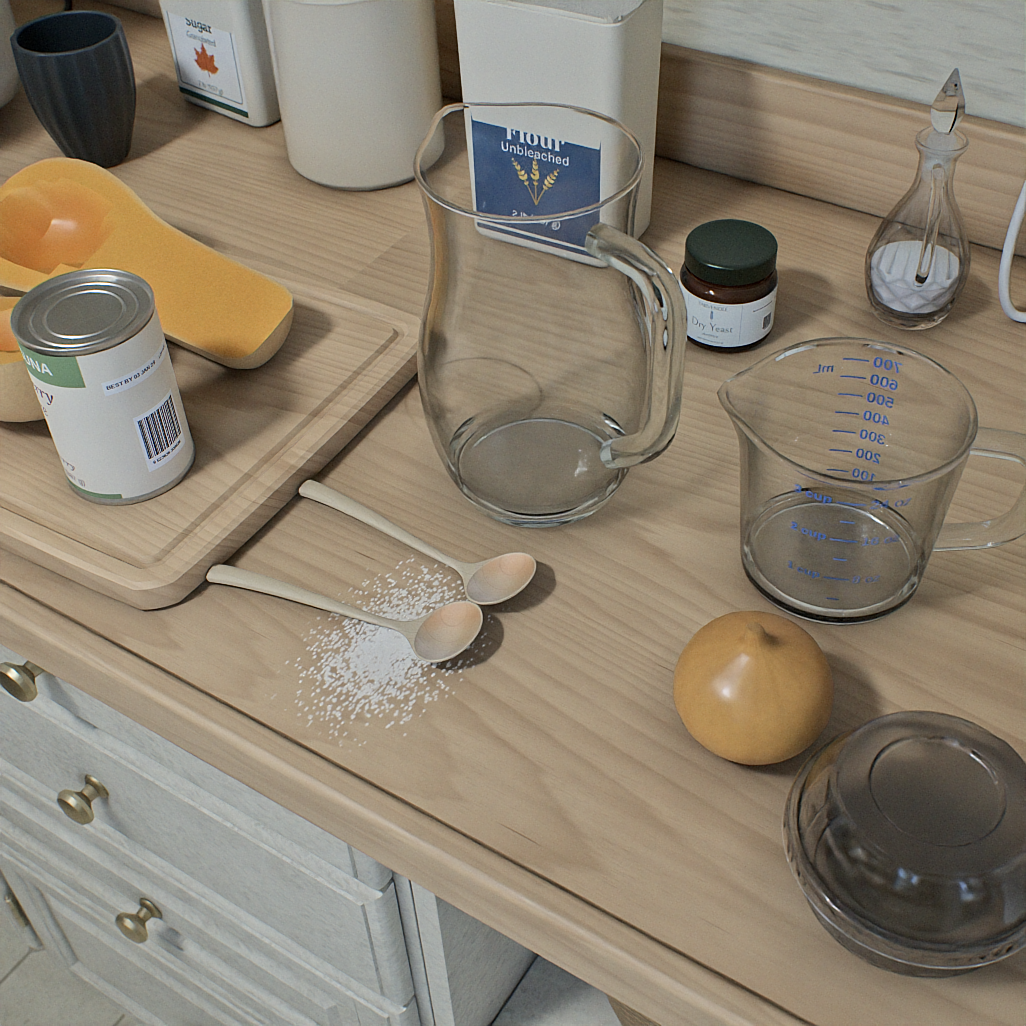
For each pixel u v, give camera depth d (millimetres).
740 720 621
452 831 635
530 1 867
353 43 971
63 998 1547
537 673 702
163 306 857
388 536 780
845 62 967
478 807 644
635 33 861
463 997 923
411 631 718
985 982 572
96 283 747
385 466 824
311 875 846
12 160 1116
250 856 884
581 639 718
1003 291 889
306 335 888
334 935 888
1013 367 873
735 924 596
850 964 580
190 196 1064
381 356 873
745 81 997
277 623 734
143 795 929
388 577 756
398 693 695
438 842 631
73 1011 1535
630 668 703
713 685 628
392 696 695
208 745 698
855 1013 564
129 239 888
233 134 1135
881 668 697
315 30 966
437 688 698
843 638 713
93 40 1087
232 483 785
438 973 885
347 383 852
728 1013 566
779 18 975
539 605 737
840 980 575
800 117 990
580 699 689
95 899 1174
